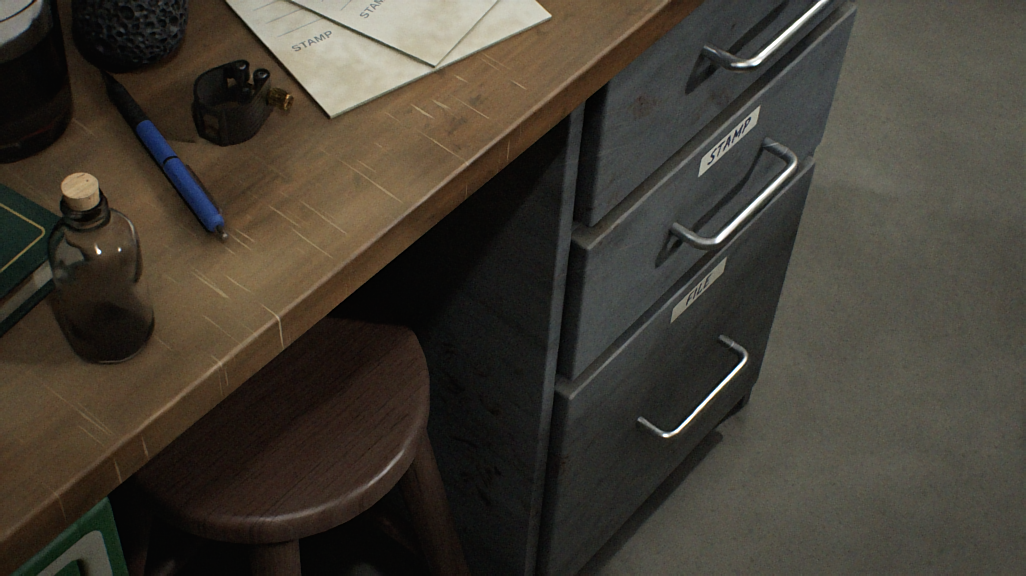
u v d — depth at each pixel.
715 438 1.677
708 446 1.670
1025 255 1.858
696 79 1.089
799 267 1.832
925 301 1.807
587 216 1.075
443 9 0.923
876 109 2.002
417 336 1.288
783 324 1.778
